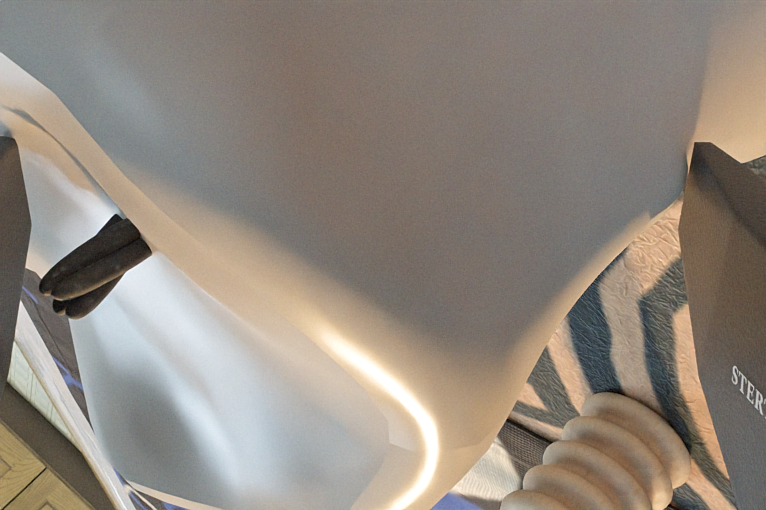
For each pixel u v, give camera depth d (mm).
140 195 90
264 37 92
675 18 118
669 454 212
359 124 96
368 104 97
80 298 119
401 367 101
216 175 88
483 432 112
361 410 110
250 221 89
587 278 117
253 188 89
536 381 232
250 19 92
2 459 3587
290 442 121
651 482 210
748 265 109
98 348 142
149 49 88
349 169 94
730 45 124
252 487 131
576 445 209
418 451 110
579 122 111
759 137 141
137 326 133
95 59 88
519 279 109
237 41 91
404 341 99
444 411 106
